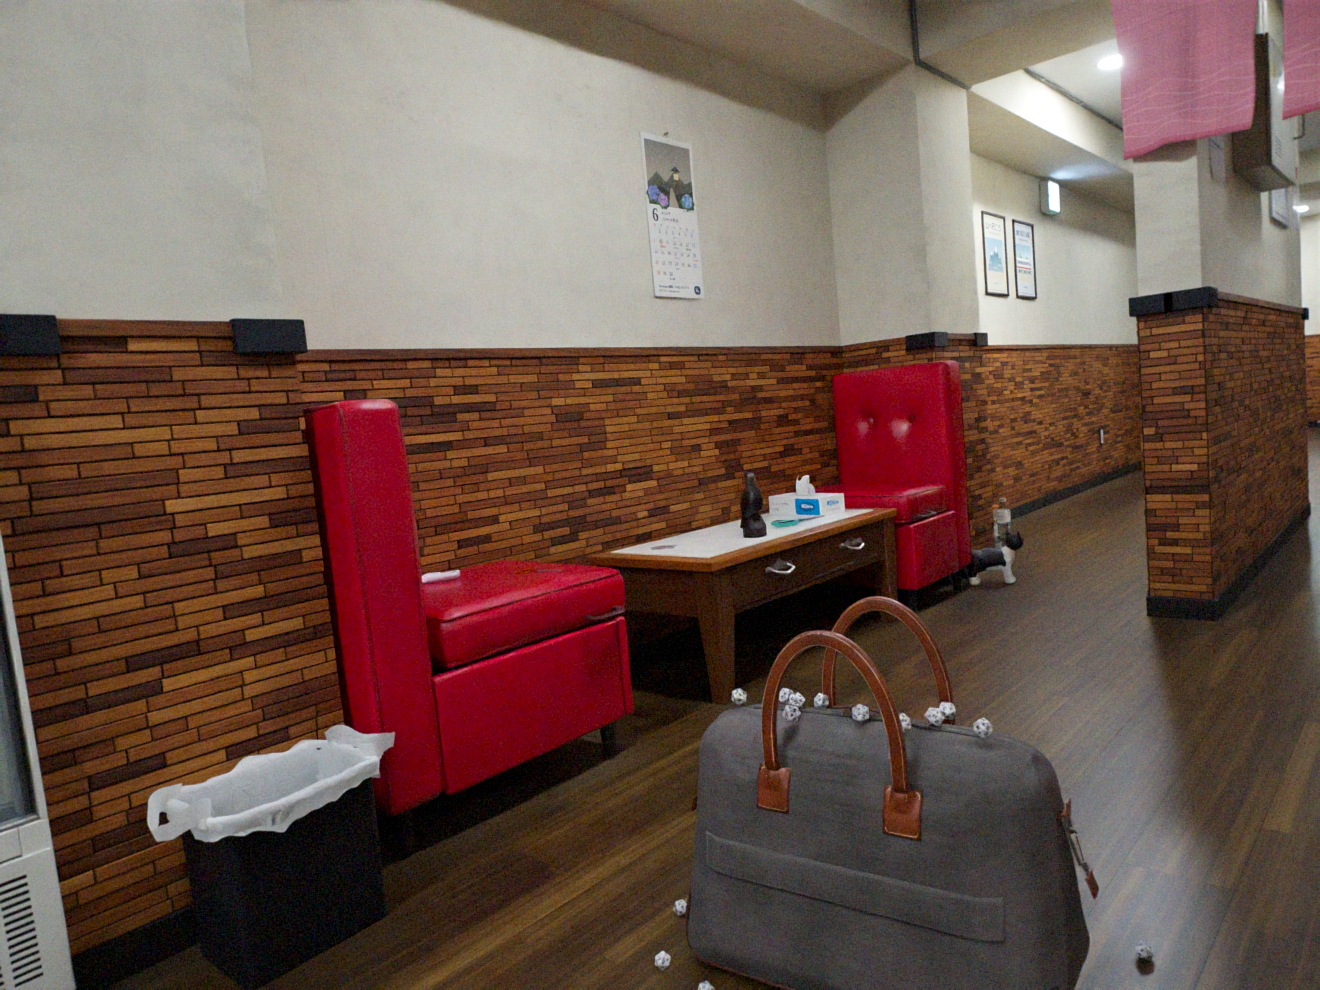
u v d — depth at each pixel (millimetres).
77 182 1314
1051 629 2753
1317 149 6322
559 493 2528
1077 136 4749
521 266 2441
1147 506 2760
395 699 1597
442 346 2250
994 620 2922
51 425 1281
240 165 1489
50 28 1290
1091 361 6168
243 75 1494
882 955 1062
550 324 2517
